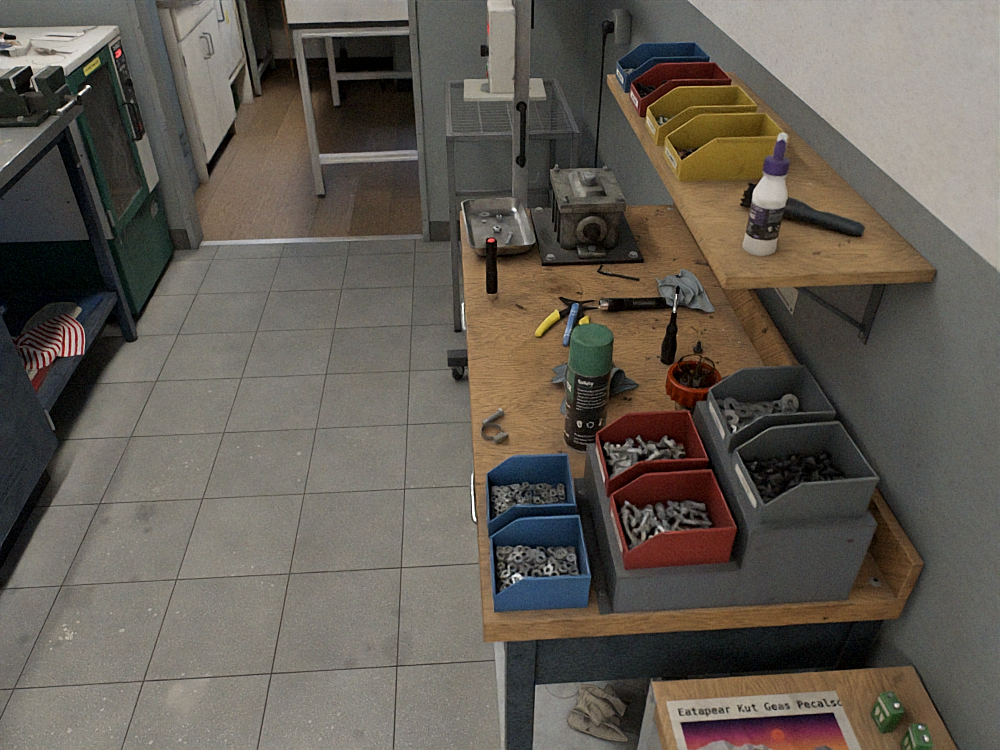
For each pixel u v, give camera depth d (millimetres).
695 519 1008
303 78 3728
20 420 2174
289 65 5904
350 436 2596
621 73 1492
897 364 1038
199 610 2054
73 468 2480
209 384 2823
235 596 2089
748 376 1073
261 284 3382
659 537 931
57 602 2075
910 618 1032
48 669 1918
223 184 4222
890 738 926
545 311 1560
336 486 2413
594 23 3044
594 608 1001
